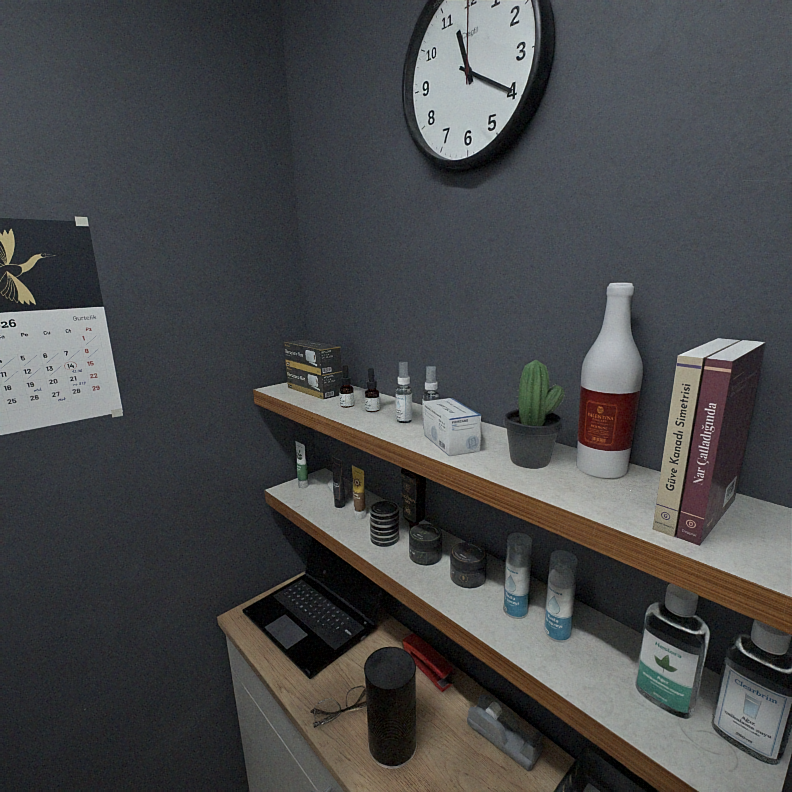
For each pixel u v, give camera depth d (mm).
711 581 498
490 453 799
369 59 982
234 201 1176
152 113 1021
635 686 696
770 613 463
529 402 717
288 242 1296
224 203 1160
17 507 990
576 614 840
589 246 726
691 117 598
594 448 688
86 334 1015
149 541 1192
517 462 745
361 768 920
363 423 965
